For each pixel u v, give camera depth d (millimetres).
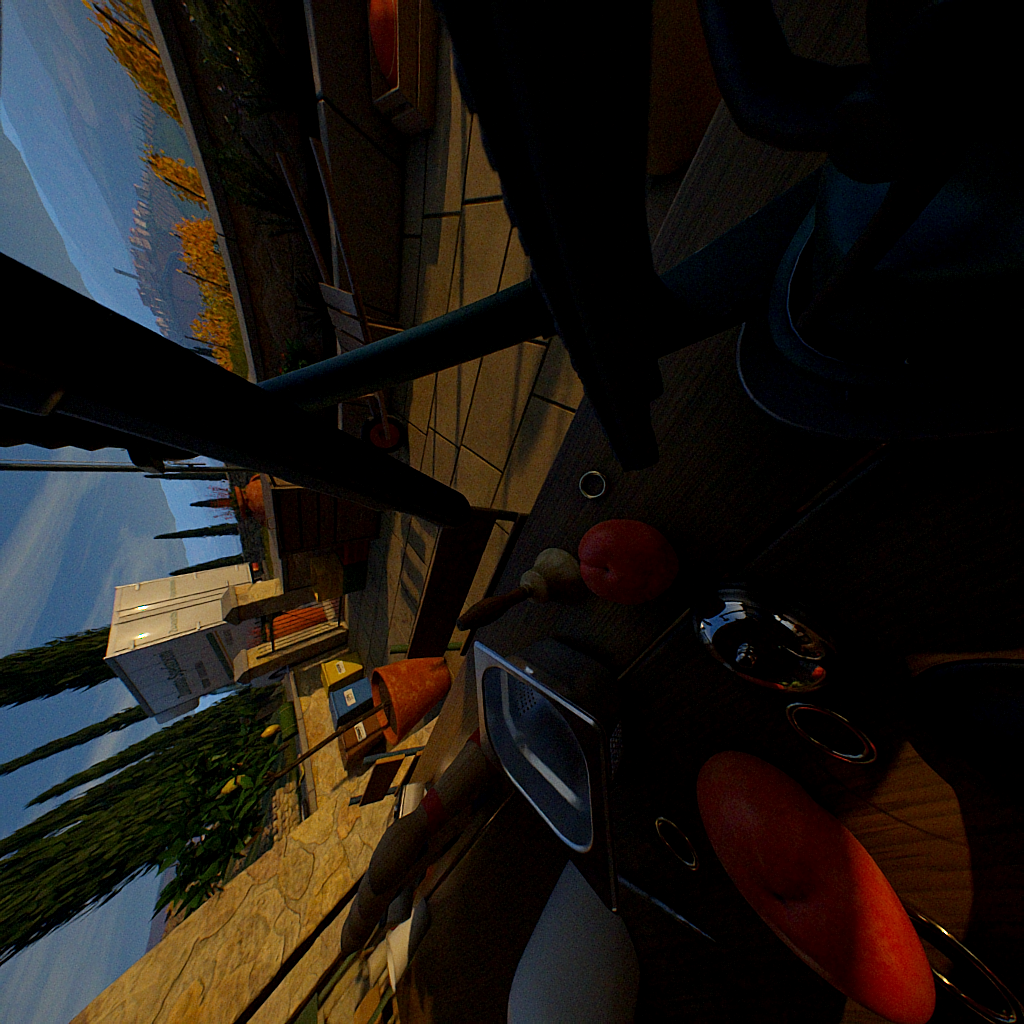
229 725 25166
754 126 58
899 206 62
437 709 2567
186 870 1472
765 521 220
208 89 1697
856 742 212
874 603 194
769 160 205
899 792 206
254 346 2170
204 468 1981
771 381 175
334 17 1460
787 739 235
